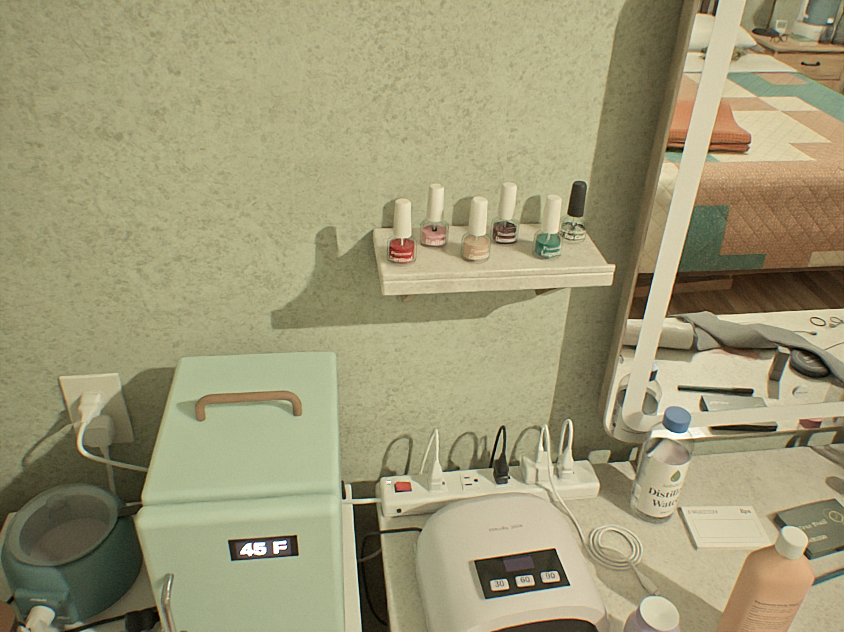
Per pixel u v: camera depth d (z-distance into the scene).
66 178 0.774
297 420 0.772
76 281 0.840
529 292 0.949
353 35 0.741
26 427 0.939
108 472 0.977
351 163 0.815
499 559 0.844
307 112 0.776
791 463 1.131
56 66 0.713
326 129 0.790
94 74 0.723
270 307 0.899
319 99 0.771
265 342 0.926
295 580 0.721
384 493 1.000
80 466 0.987
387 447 1.057
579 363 1.028
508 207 0.814
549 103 0.814
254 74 0.747
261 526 0.674
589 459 1.139
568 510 1.020
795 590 0.771
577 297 0.965
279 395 0.760
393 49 0.755
